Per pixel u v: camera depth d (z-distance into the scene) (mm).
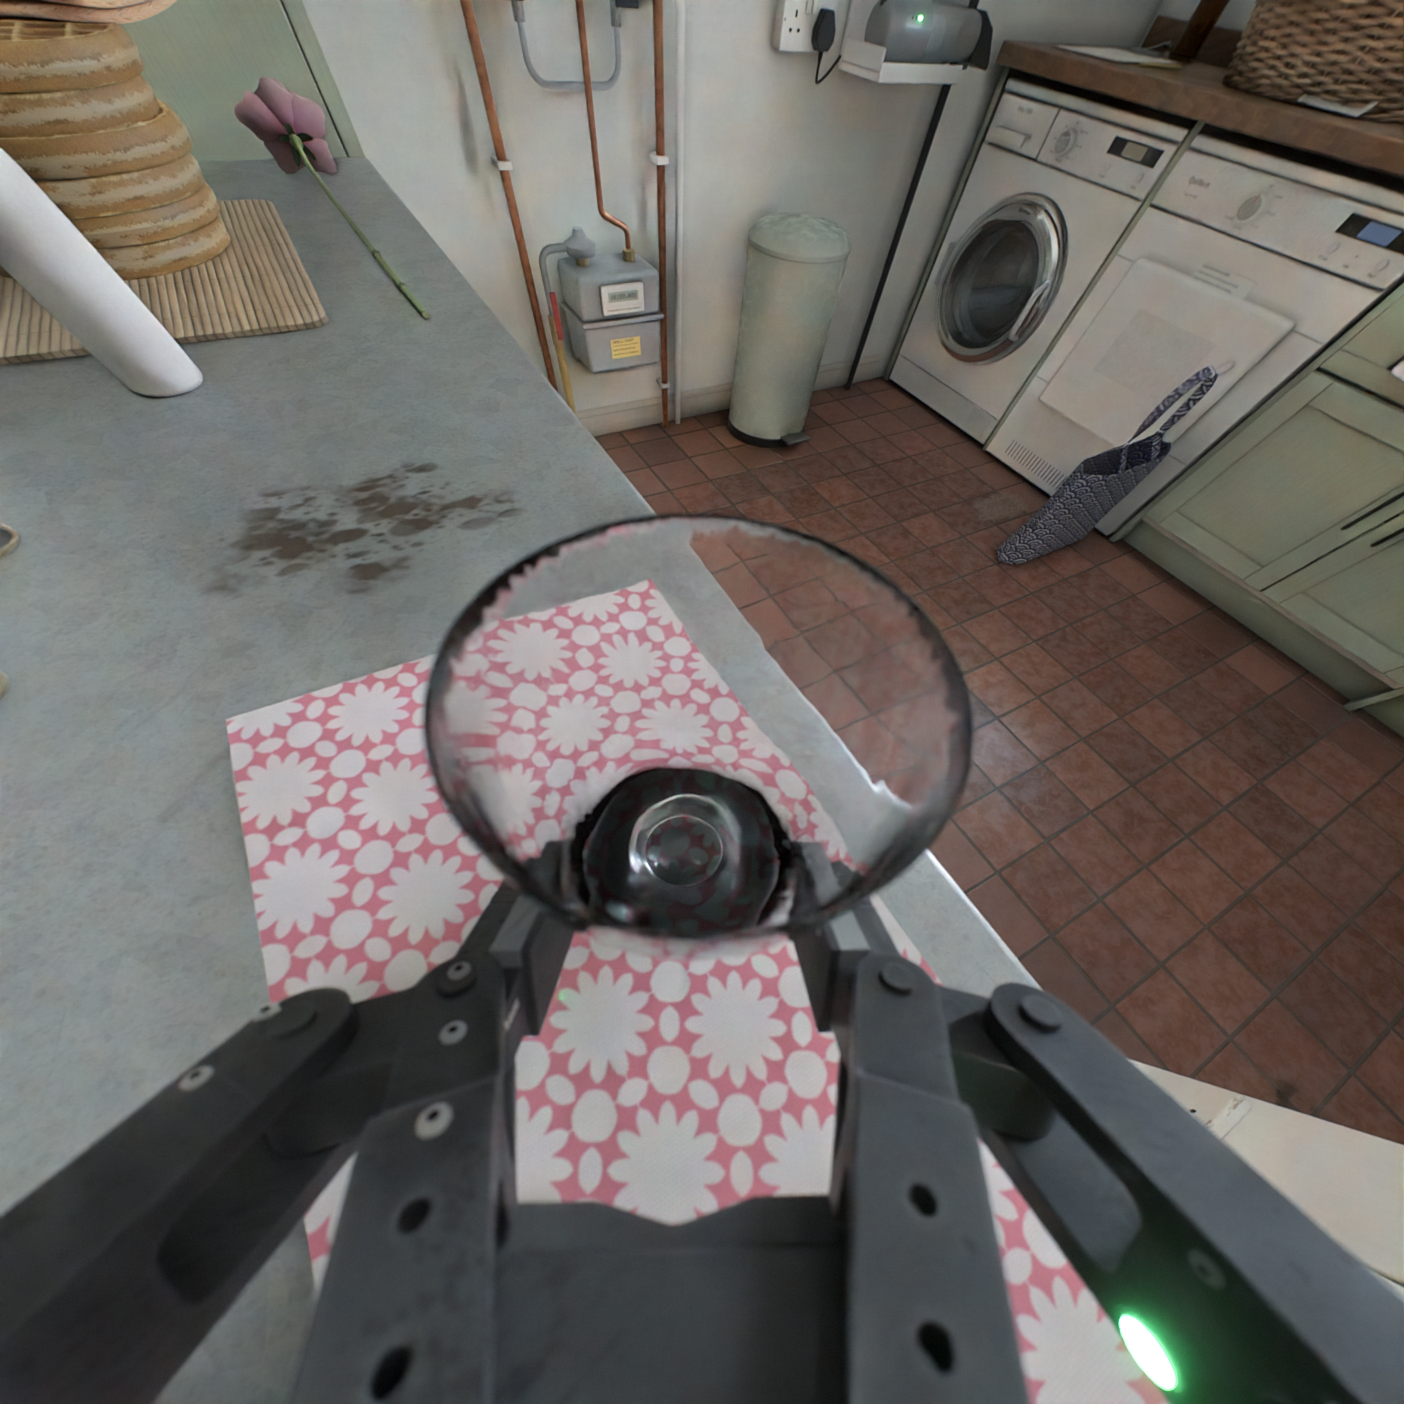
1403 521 1110
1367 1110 869
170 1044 142
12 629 209
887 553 1539
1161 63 1259
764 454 1766
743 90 1161
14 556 229
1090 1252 56
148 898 161
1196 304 1208
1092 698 1302
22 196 225
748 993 157
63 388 298
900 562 1522
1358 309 1038
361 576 238
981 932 175
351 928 158
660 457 1709
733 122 1201
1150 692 1330
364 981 151
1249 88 1091
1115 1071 59
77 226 334
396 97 946
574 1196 130
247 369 323
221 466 272
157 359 285
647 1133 138
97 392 298
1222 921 1022
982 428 1856
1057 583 1528
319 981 150
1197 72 1235
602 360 1377
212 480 266
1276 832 1138
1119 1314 52
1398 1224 452
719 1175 134
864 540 1563
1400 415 1051
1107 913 1013
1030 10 1281
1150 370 1336
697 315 1556
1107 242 1330
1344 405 1107
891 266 1717
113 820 173
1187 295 1214
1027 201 1406
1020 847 1072
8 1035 141
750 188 1333
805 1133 140
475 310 390
